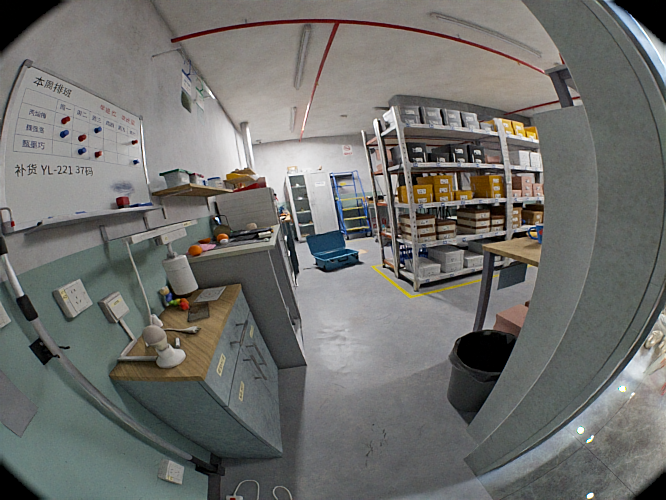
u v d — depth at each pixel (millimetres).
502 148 1836
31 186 234
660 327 595
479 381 666
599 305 205
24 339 182
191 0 356
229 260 1028
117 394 379
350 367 1268
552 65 1005
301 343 1474
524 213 2359
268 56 1318
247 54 1215
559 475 247
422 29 954
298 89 2075
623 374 553
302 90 2205
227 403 492
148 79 644
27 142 178
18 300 179
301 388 1123
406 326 1622
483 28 764
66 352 287
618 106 92
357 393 1049
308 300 2266
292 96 2351
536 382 314
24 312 187
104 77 353
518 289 1837
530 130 1934
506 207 2082
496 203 4316
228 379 571
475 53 1216
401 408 903
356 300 2150
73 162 366
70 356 293
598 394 210
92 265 469
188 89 850
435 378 1066
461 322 1543
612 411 396
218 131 2094
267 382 932
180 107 1100
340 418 888
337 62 1583
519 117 2909
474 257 2233
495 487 335
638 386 411
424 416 825
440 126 1670
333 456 662
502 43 921
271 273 1087
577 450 321
